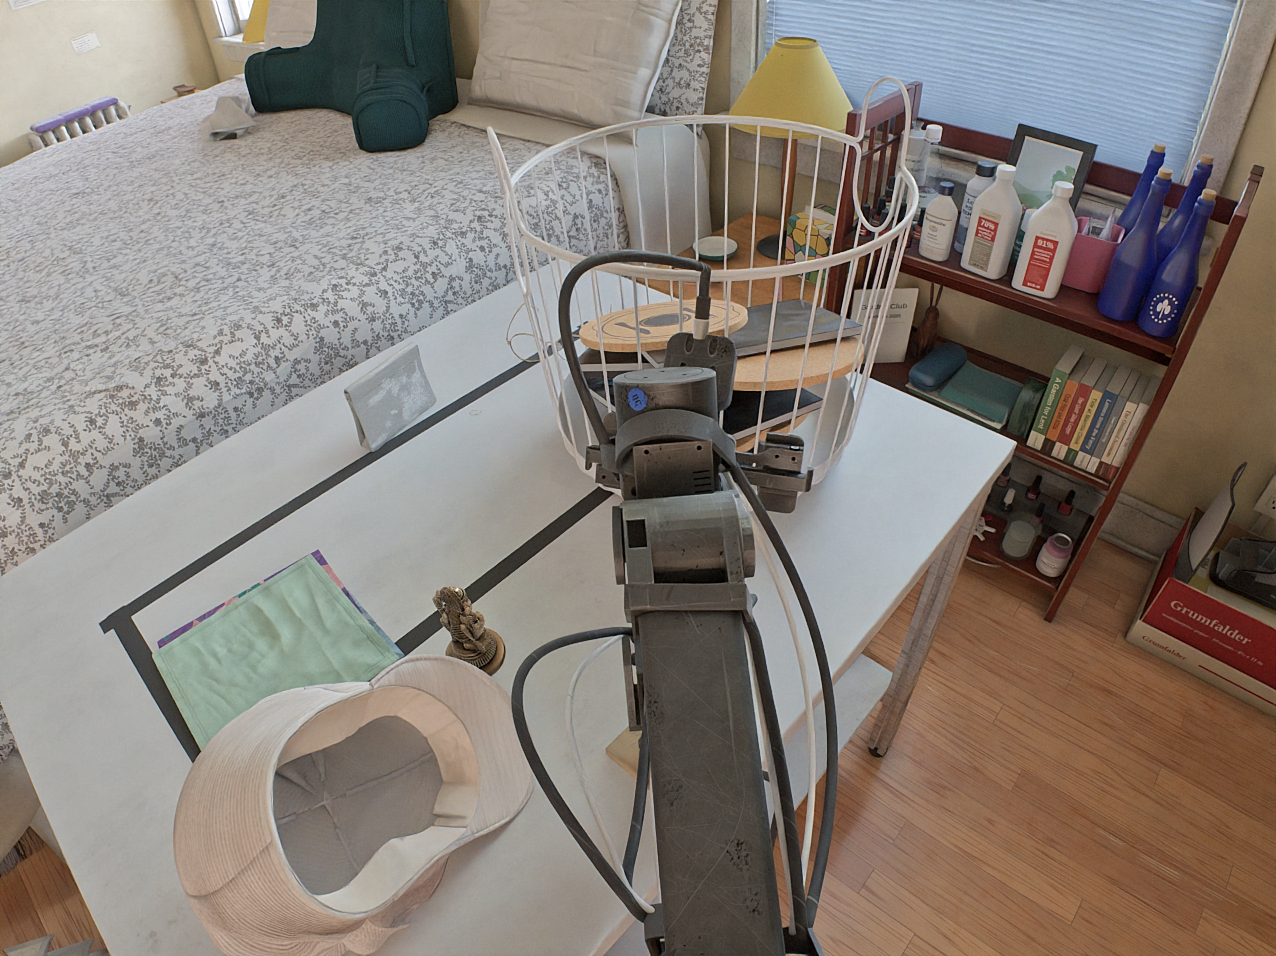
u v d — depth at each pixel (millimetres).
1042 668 1545
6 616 771
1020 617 1645
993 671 1550
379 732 615
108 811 604
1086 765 1380
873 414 951
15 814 1012
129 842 584
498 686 613
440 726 594
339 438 970
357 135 1697
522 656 714
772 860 324
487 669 694
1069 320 1501
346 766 599
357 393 893
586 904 547
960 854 1280
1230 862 1211
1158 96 1244
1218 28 1112
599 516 844
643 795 435
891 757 1427
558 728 657
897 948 1175
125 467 1048
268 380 1185
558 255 621
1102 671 1528
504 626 740
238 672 707
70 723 670
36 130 3003
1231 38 1093
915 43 1487
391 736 619
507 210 723
